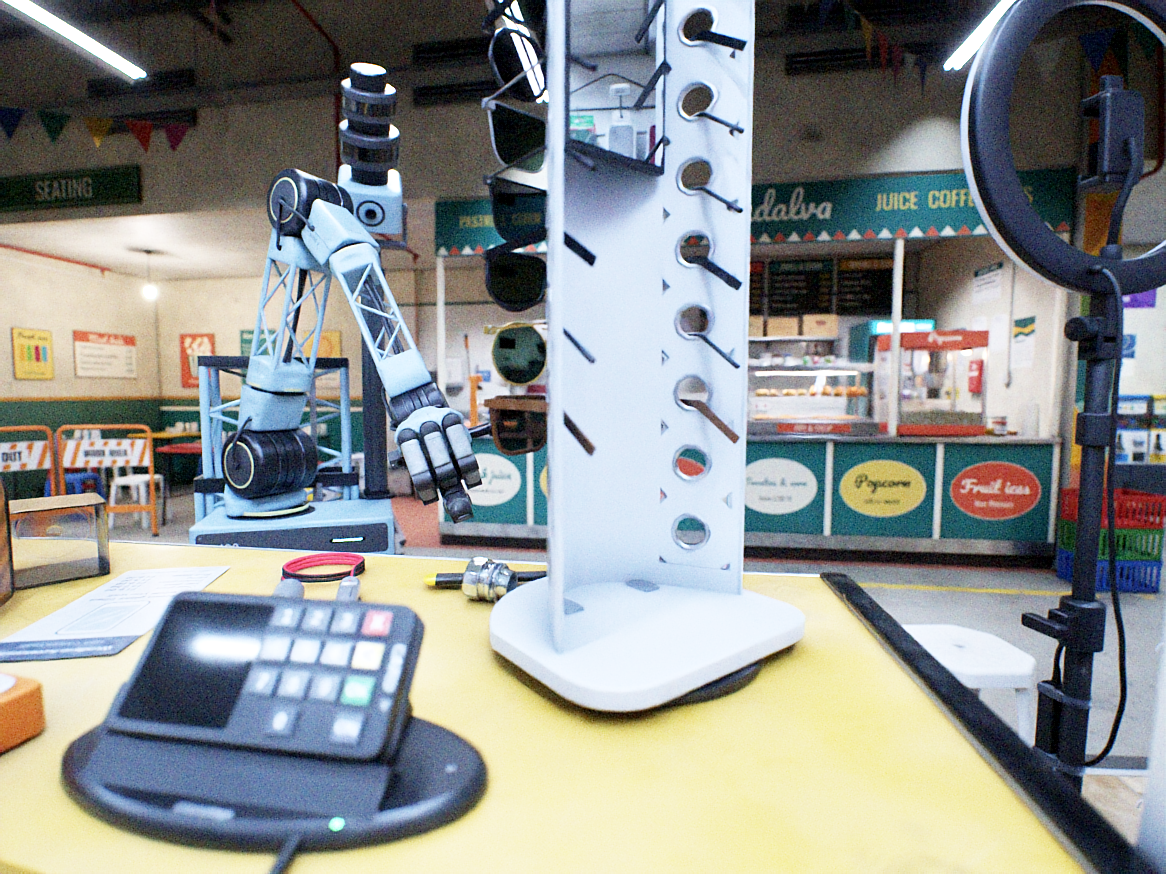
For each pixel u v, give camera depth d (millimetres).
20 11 3068
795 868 225
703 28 4012
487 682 371
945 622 3031
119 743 269
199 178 4690
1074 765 494
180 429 7211
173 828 234
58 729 315
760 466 4155
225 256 6251
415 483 719
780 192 4008
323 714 260
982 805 258
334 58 4385
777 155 3995
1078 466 3763
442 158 4363
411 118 4379
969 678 1598
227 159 4640
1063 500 3697
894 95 3855
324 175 4519
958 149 3818
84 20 4594
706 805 260
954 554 4021
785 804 260
